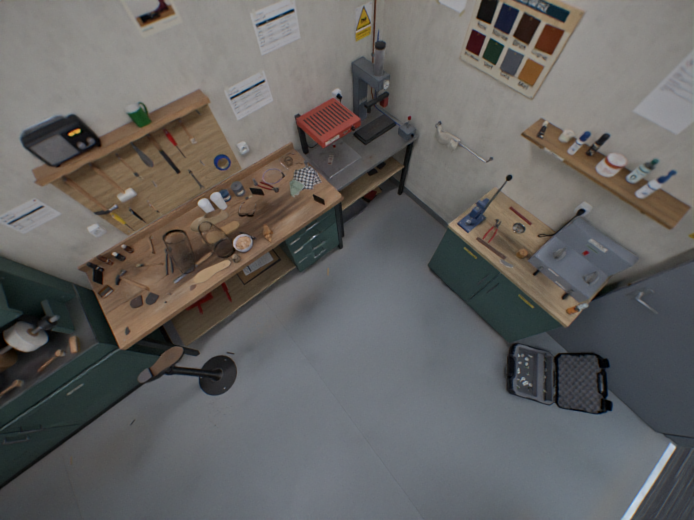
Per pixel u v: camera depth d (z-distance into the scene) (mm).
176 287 1890
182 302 1844
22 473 2227
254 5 1520
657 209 1369
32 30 1105
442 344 2556
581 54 1353
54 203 1563
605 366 2046
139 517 2093
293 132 2302
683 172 1322
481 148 2109
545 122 1605
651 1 1098
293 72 1936
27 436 1899
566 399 2197
